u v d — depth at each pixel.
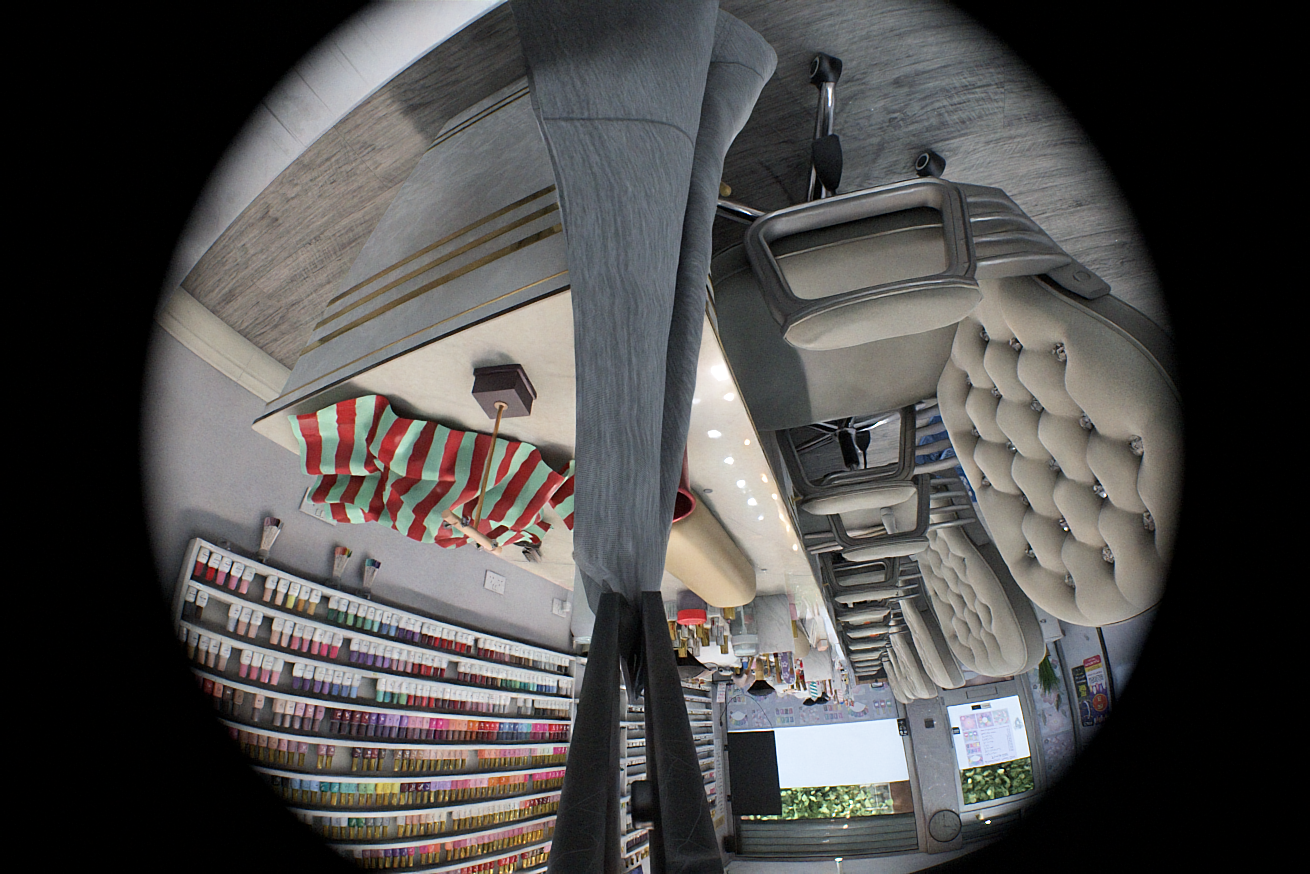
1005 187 0.987
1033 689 4.161
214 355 1.232
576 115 0.172
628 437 0.118
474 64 0.782
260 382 1.368
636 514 0.111
